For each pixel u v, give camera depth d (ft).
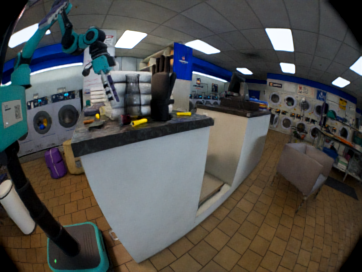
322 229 1.841
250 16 4.054
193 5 4.164
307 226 2.425
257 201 4.405
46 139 6.499
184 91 10.681
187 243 2.977
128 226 1.687
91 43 0.873
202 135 2.204
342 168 3.891
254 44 7.671
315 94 10.124
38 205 1.046
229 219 3.752
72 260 1.259
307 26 2.129
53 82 8.623
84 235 2.057
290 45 5.231
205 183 4.188
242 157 4.338
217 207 4.297
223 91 30.219
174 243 2.970
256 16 3.828
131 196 1.579
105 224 3.244
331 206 2.528
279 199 4.261
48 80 8.042
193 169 2.341
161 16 5.396
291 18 2.435
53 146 7.078
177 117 2.045
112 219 1.452
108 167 1.260
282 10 2.259
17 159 0.783
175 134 1.779
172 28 7.124
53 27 2.644
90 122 1.646
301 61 6.746
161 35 8.362
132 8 4.117
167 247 2.830
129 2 3.491
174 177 2.049
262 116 4.979
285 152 4.401
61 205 3.336
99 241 2.066
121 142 1.240
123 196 1.491
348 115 5.667
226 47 9.939
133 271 1.968
